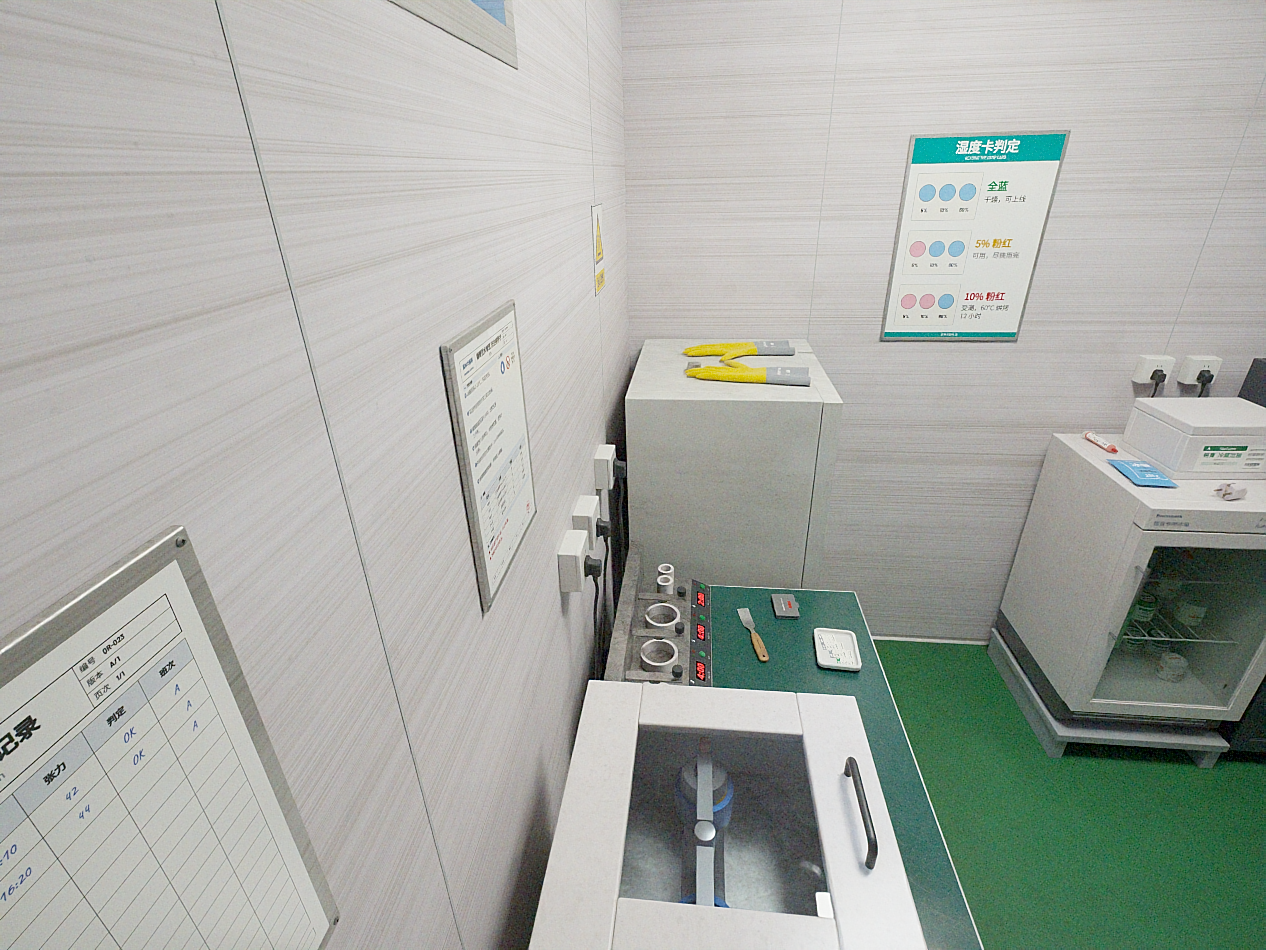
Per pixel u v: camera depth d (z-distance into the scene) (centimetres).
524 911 94.1
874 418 219.5
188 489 29.8
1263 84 167.0
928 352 207.4
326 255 40.3
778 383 163.0
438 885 61.1
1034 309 198.0
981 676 239.9
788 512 166.4
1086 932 159.5
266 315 34.8
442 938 62.4
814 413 153.4
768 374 164.0
